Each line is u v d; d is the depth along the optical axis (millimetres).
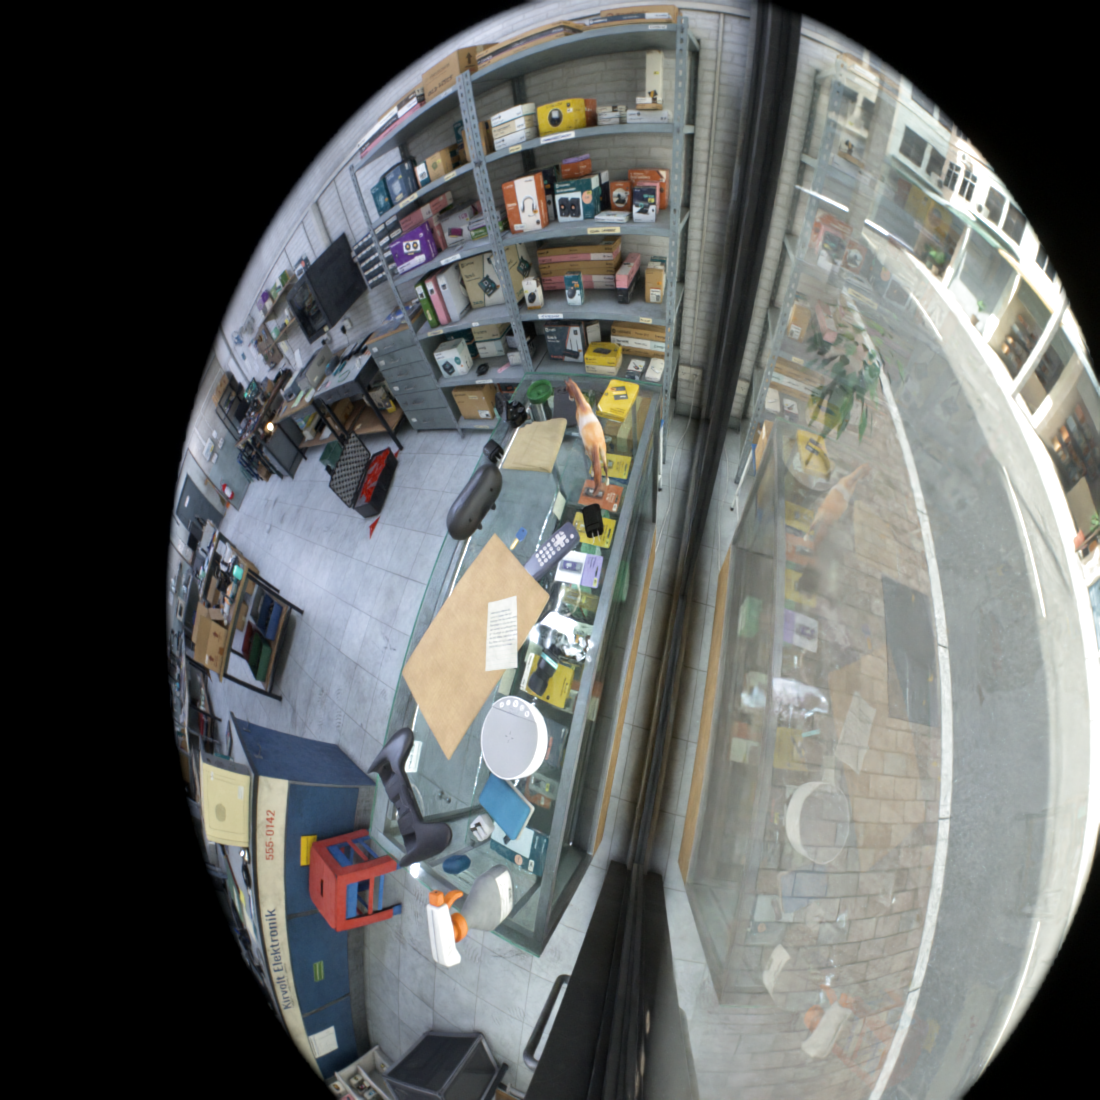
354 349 1489
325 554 1782
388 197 581
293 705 1382
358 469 1761
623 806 1354
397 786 468
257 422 1332
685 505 1835
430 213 798
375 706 1441
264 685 1212
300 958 444
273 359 1350
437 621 603
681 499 1848
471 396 1767
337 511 1918
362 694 1457
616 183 820
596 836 1018
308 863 705
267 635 1246
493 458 719
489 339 1552
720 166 793
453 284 1118
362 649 1545
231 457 1744
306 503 2001
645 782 1279
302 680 1449
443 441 2062
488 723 491
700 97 543
